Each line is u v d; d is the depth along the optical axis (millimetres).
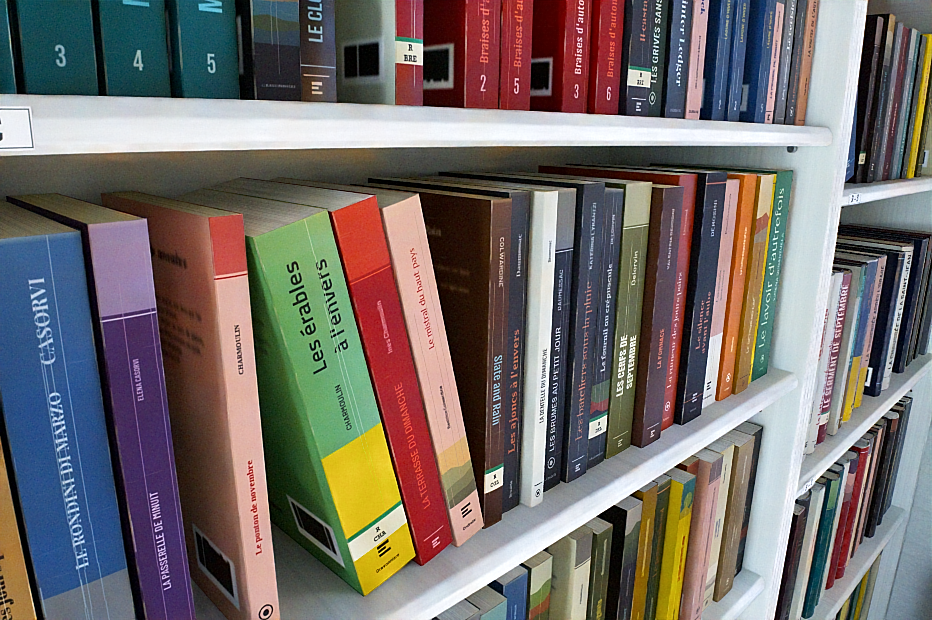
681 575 661
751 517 795
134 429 266
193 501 352
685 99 509
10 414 237
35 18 219
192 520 359
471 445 430
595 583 551
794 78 637
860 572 1197
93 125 211
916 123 958
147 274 259
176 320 319
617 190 469
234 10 261
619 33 431
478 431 423
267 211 321
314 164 566
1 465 235
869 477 1195
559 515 454
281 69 273
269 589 328
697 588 696
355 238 318
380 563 372
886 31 798
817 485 995
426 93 373
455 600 387
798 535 944
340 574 383
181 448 349
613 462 526
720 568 740
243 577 321
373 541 365
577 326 464
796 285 714
